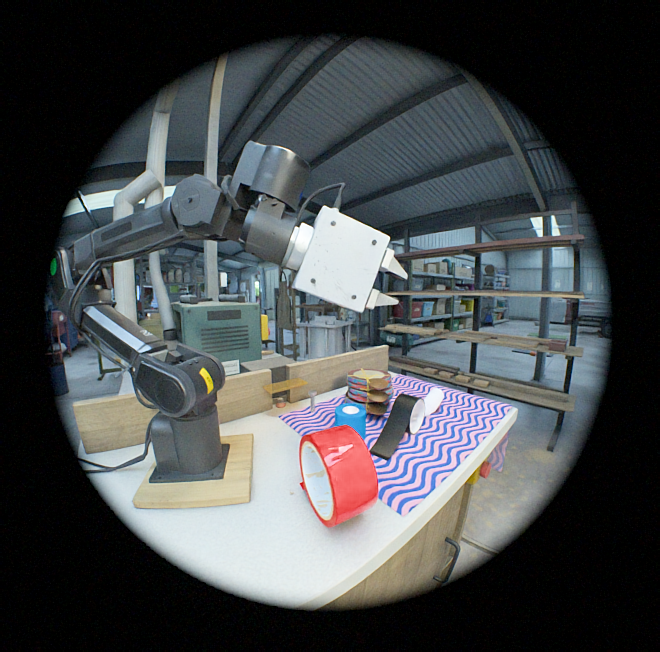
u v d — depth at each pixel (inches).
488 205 134.47
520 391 75.14
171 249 383.66
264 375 20.77
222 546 8.73
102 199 132.88
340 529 9.86
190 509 10.50
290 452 15.49
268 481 12.83
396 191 140.09
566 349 64.77
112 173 93.93
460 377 88.08
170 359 13.50
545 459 58.40
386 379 20.78
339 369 25.98
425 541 15.00
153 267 47.07
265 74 71.44
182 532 9.11
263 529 9.77
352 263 11.26
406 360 111.08
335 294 11.29
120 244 11.72
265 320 38.98
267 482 12.75
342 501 8.85
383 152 108.96
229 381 18.98
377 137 99.66
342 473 9.21
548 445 62.16
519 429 75.65
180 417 11.78
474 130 84.29
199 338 32.98
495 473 56.64
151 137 44.10
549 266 113.23
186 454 11.88
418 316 208.04
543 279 113.30
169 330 42.12
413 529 10.21
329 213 10.74
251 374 20.09
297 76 73.58
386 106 82.55
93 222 156.96
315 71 68.00
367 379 20.37
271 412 20.93
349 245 11.11
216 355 34.57
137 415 15.14
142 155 102.06
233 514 10.48
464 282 337.29
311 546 9.02
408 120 87.05
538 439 68.46
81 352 181.74
